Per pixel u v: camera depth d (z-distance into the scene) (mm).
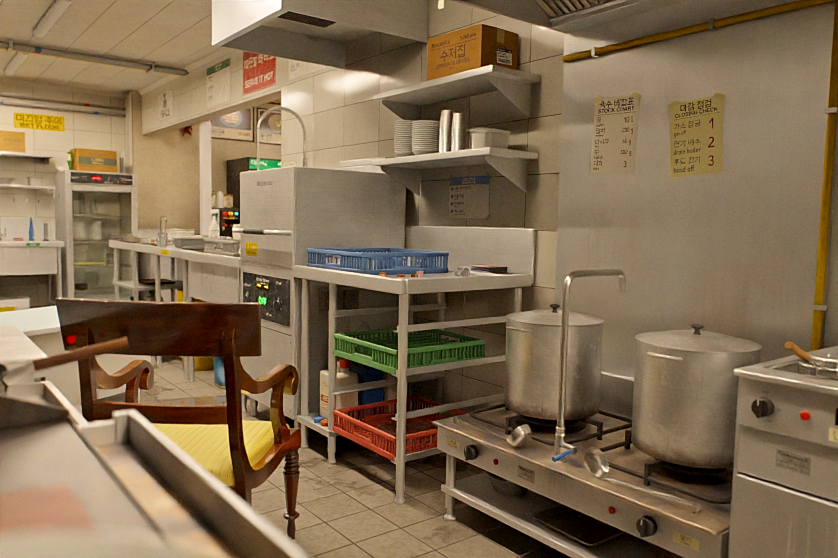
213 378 4786
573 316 2428
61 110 7586
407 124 3462
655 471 2063
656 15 2505
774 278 2199
